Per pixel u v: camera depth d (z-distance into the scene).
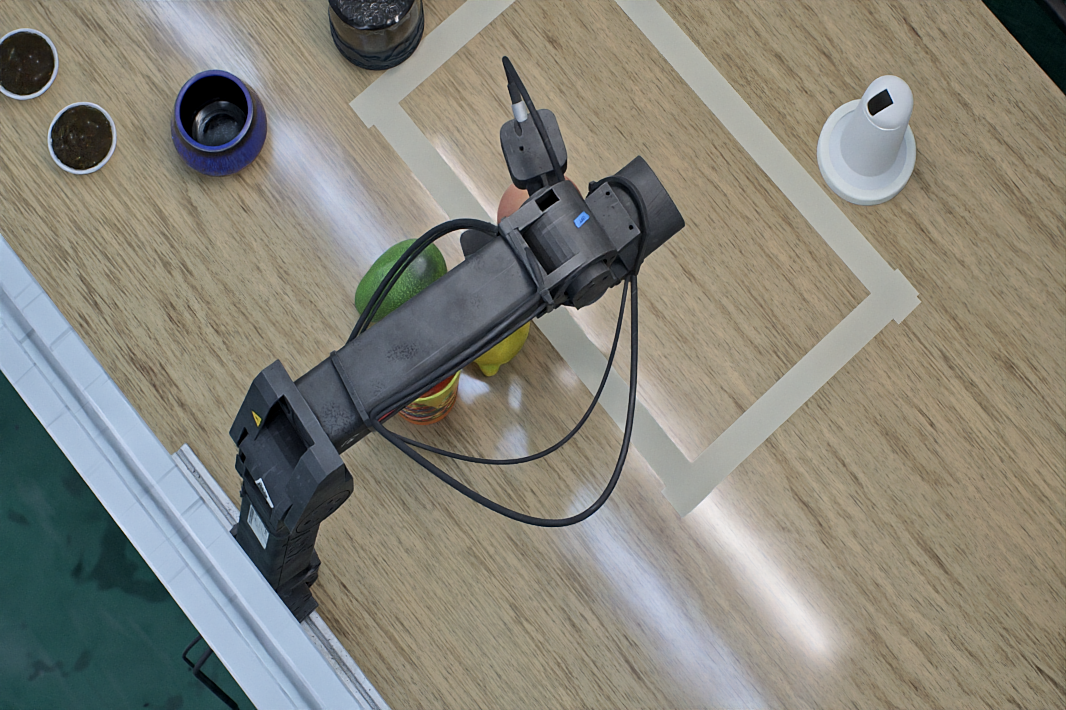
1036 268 2.070
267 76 2.101
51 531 2.926
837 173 2.073
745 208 2.079
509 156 1.722
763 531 2.011
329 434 1.544
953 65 2.113
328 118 2.093
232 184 2.077
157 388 2.033
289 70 2.103
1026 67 2.114
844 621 1.994
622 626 1.990
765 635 1.990
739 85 2.106
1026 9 2.463
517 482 2.018
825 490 2.020
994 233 2.077
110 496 1.087
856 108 2.003
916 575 2.004
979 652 1.990
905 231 2.076
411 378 1.560
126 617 2.903
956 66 2.113
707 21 2.120
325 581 1.996
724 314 2.056
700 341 2.050
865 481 2.023
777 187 2.084
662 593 1.997
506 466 2.021
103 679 2.884
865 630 1.993
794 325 2.054
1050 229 2.078
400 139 2.089
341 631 1.986
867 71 2.111
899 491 2.021
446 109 2.096
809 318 2.056
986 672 1.986
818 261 2.068
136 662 2.890
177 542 1.091
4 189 2.073
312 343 2.044
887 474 2.024
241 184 2.077
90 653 2.892
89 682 2.883
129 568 2.917
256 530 1.722
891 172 2.068
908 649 1.989
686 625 1.991
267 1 2.118
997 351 2.051
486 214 2.074
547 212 1.593
